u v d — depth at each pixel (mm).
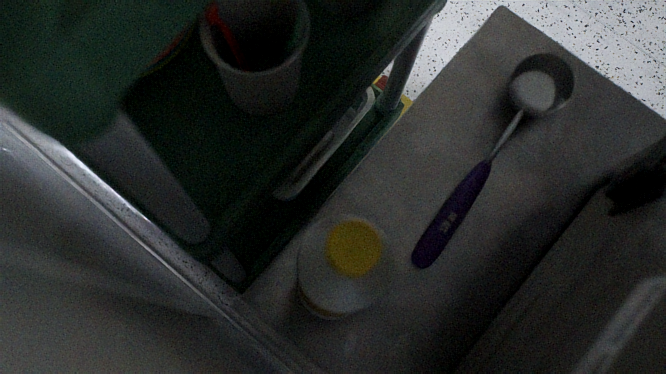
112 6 186
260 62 568
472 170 569
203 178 548
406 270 573
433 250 562
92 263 368
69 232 415
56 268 263
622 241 403
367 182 592
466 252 576
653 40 1165
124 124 266
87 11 182
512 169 593
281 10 498
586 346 329
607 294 358
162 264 895
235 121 560
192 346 378
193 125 559
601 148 596
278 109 553
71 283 267
